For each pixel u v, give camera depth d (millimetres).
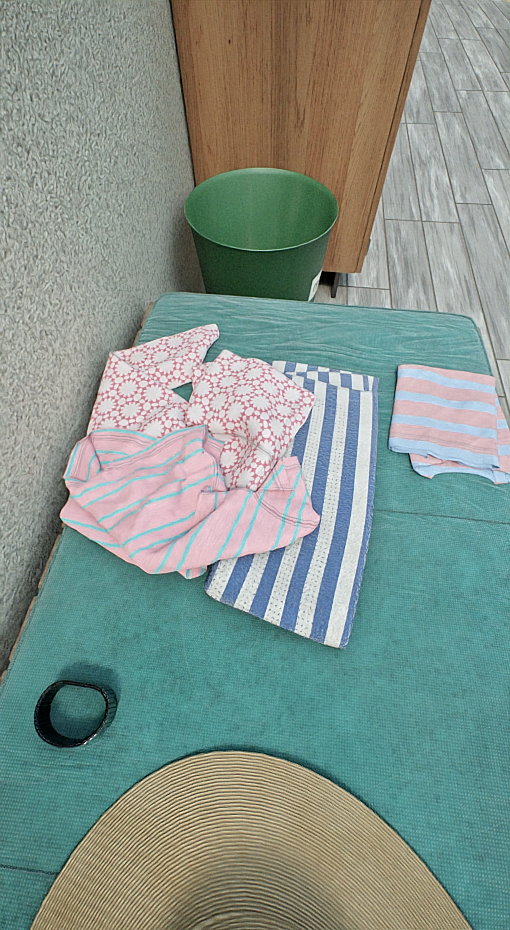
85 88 491
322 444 478
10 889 300
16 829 315
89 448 491
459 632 388
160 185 762
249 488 429
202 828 307
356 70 775
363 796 324
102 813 319
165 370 549
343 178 935
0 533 411
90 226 526
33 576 476
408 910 287
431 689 362
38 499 470
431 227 1433
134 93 622
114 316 620
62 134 453
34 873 305
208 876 293
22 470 435
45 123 424
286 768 328
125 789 327
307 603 382
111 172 570
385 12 707
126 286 653
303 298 883
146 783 327
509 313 1194
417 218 1464
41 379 453
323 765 335
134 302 691
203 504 408
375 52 752
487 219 1458
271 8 718
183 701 357
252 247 1026
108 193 566
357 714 353
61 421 502
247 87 815
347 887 291
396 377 561
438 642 383
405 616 396
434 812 320
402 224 1444
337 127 854
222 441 492
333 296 1223
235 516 404
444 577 415
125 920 283
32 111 403
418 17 708
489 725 348
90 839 309
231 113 854
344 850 302
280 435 455
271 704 358
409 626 391
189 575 413
